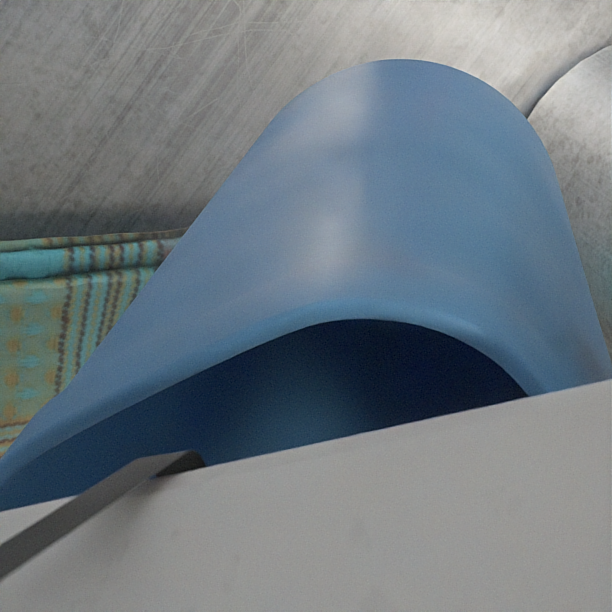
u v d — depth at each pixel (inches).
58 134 12.24
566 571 2.77
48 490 5.75
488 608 2.71
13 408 12.78
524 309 5.02
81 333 12.60
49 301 12.19
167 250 12.57
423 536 3.06
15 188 12.32
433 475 3.35
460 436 3.53
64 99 12.11
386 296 4.44
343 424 8.07
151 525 3.45
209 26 12.29
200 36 12.31
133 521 3.50
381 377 8.45
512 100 13.89
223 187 7.04
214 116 12.73
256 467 3.67
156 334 5.22
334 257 4.92
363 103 6.97
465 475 3.31
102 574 3.25
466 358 8.34
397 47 13.11
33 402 12.86
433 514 3.15
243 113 12.83
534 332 4.79
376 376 8.45
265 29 12.51
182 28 12.21
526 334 4.68
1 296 11.98
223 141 12.88
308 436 7.89
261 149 7.21
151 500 3.60
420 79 7.38
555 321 5.38
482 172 6.16
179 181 12.91
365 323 8.83
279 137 7.18
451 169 5.99
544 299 5.43
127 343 5.38
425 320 4.42
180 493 3.60
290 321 4.49
